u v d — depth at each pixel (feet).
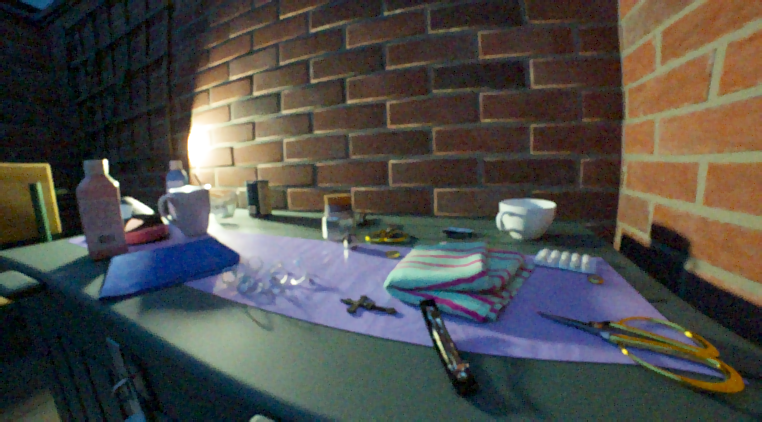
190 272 1.068
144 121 3.462
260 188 2.291
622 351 0.521
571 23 1.614
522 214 1.356
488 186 2.028
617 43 1.526
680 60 1.020
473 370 0.549
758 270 0.726
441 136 2.080
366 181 2.361
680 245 1.042
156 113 3.324
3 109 4.083
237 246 1.495
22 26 4.262
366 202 2.390
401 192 2.267
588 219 1.807
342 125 2.350
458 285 0.801
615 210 1.724
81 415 1.299
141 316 0.732
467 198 2.088
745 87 0.768
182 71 2.987
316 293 0.939
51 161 4.589
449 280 0.816
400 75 2.102
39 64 4.404
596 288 0.833
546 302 0.792
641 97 1.351
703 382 0.398
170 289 0.937
